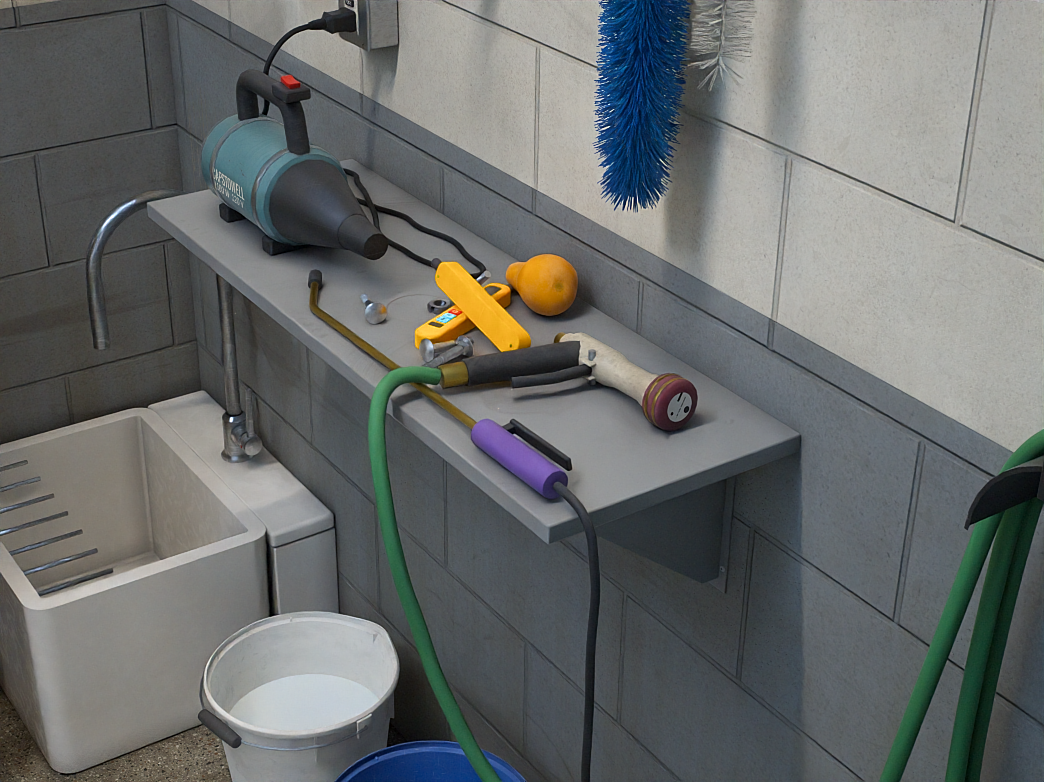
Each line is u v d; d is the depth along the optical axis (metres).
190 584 2.507
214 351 2.887
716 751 1.862
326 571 2.654
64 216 2.708
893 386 1.465
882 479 1.507
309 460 2.651
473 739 1.687
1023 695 1.427
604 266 1.797
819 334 1.530
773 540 1.670
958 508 1.434
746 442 1.573
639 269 1.743
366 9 2.004
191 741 2.607
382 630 2.442
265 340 2.675
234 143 1.962
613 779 2.080
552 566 2.069
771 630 1.713
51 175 2.666
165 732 2.602
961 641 1.475
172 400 2.933
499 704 2.299
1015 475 1.238
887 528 1.519
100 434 2.860
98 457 2.875
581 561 2.005
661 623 1.889
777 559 1.673
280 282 1.882
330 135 2.279
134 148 2.729
